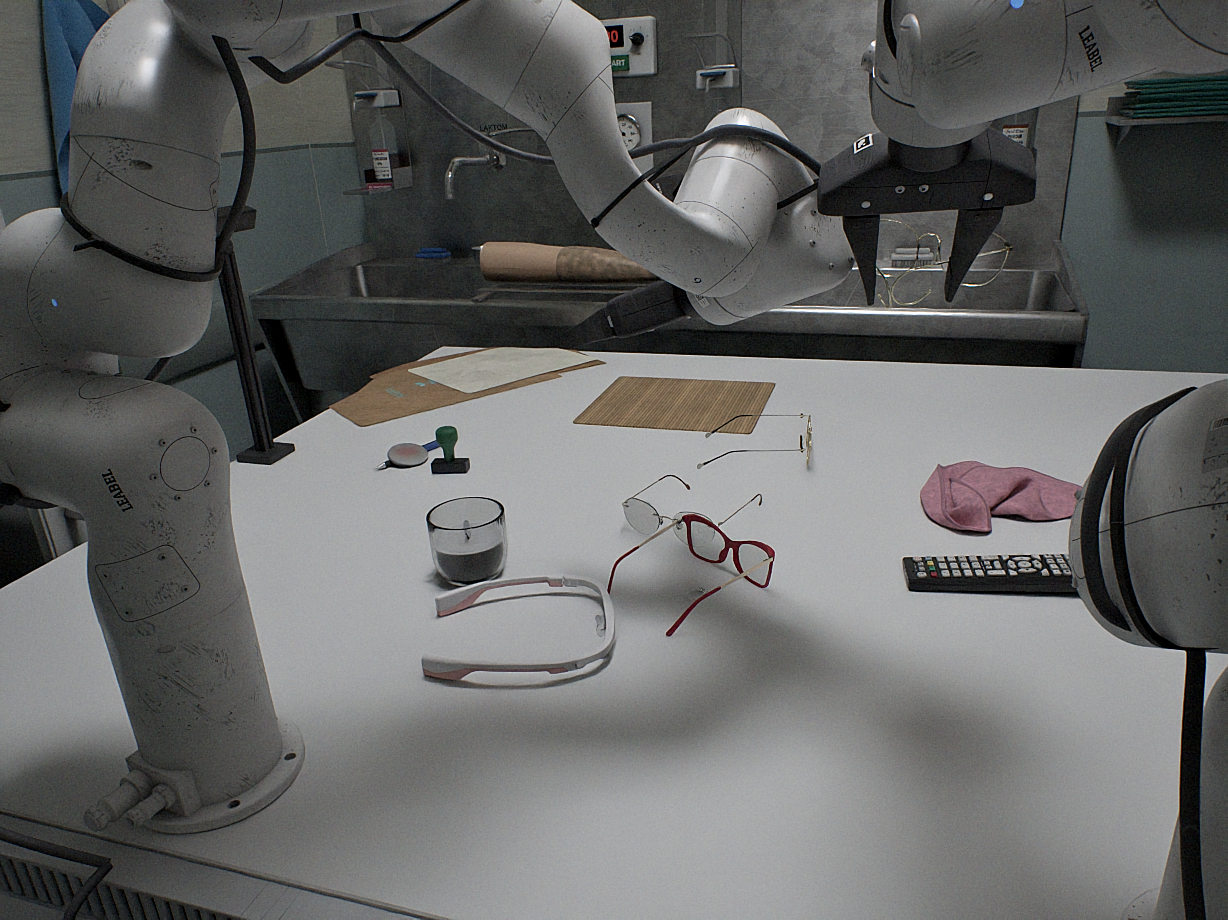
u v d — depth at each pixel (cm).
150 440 54.8
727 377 159.4
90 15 193.9
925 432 129.6
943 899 55.5
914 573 89.9
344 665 82.3
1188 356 214.8
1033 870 57.2
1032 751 67.3
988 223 61.9
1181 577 30.7
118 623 59.2
